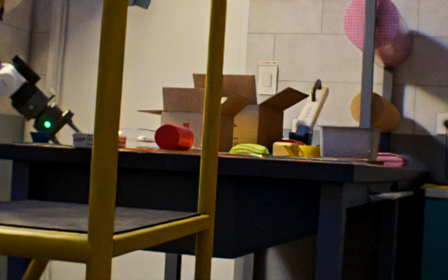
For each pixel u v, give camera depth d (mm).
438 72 3382
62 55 3974
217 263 3709
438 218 2781
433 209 2788
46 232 794
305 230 2332
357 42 2923
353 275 3446
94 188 760
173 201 1736
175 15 3825
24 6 3887
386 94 3399
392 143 3424
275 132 2861
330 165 1576
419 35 3412
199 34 3785
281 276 3538
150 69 3849
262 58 3610
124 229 847
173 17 3827
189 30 3800
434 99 3382
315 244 3501
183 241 1725
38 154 1764
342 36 3509
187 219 1090
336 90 3507
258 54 3616
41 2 3953
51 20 3931
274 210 1995
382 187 2228
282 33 3588
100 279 756
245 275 3521
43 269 1260
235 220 1702
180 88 2421
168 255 2680
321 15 3540
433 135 3376
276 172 1607
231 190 1698
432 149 3374
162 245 1739
